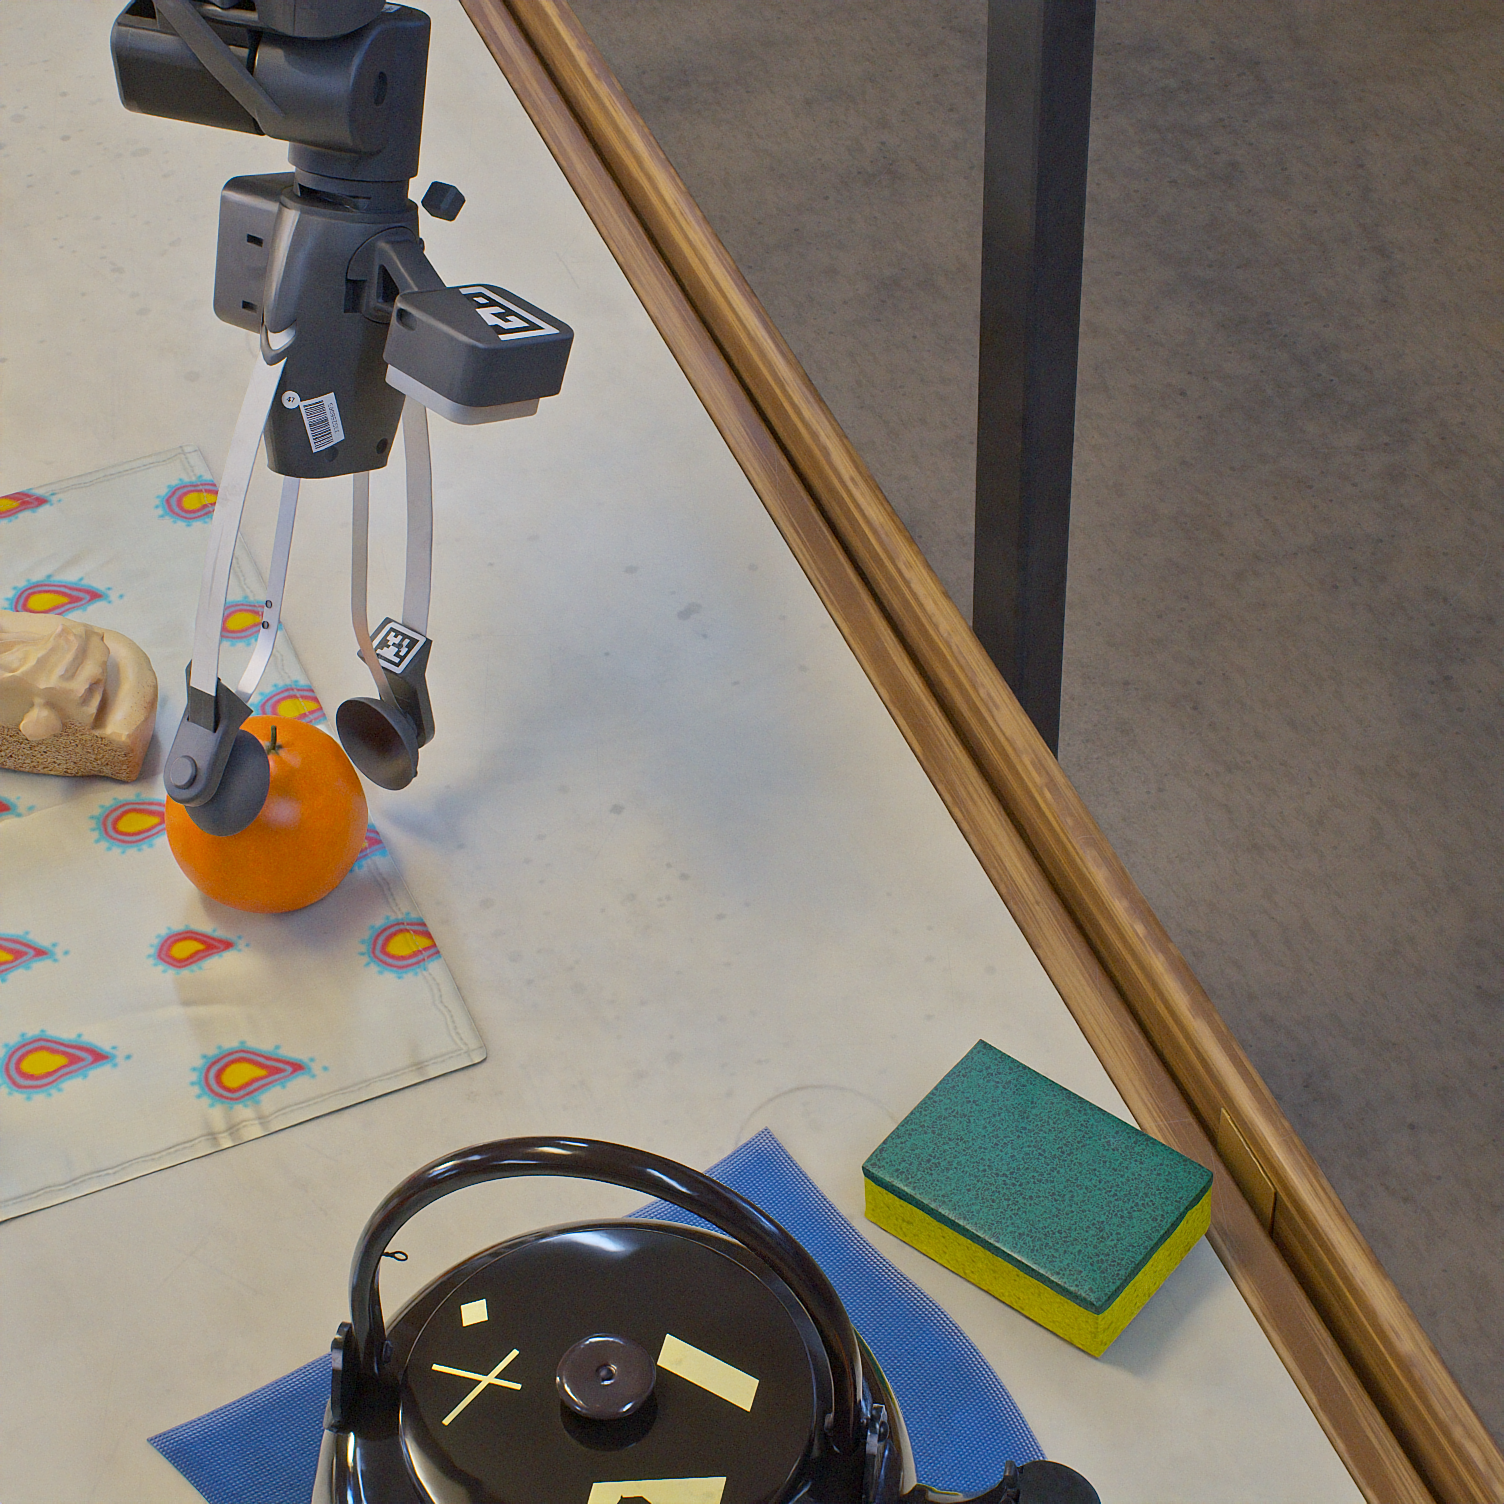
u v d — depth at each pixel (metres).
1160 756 2.423
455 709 1.400
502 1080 1.263
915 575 1.398
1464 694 2.458
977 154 2.932
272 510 1.490
